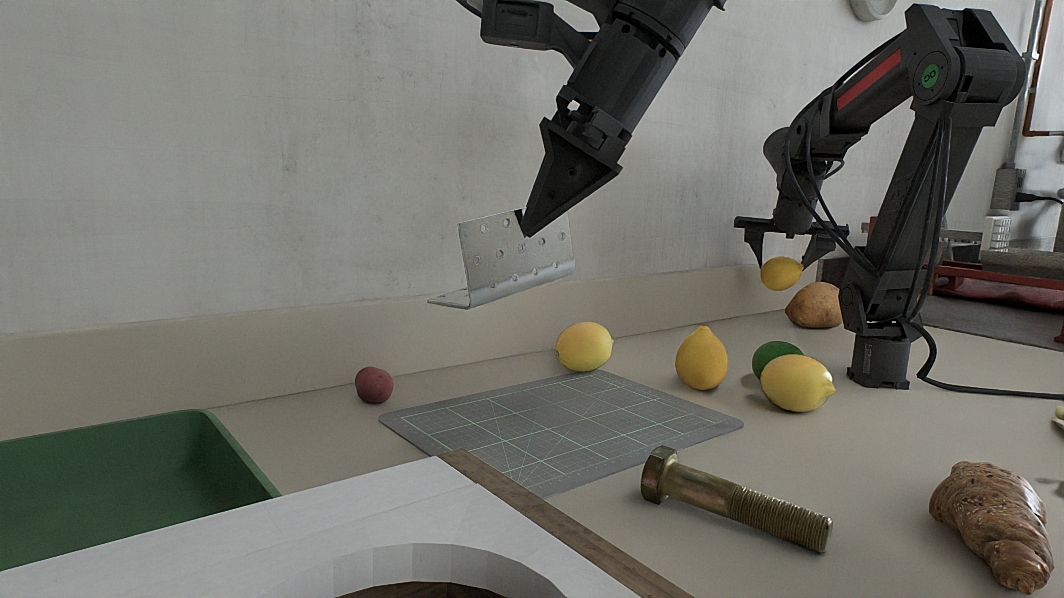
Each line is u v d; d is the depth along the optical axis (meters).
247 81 0.637
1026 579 0.394
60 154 0.558
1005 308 1.380
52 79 0.546
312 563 0.177
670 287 1.051
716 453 0.595
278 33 0.646
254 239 0.666
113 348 0.590
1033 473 0.583
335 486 0.219
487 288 0.459
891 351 0.792
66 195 0.565
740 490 0.467
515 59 0.820
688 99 1.029
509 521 0.202
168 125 0.602
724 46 1.060
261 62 0.641
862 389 0.798
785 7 1.141
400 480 0.225
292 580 0.172
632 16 0.435
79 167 0.567
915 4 0.712
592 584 0.173
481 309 0.830
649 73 0.439
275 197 0.671
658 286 1.033
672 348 0.949
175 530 0.190
